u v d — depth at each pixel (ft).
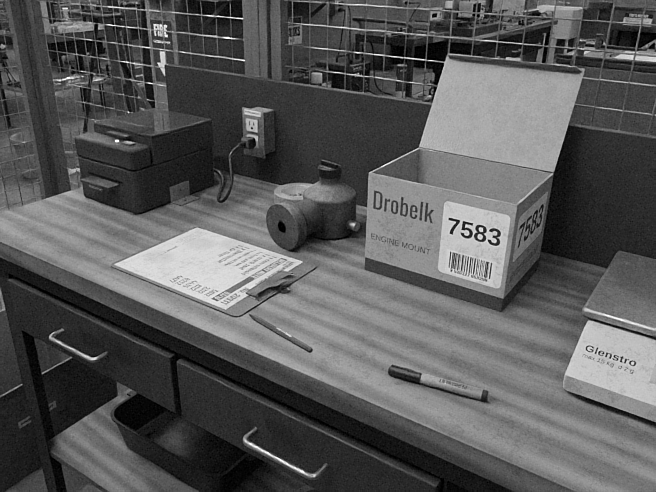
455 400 2.756
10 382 7.253
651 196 3.657
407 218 3.570
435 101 4.086
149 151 4.545
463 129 3.962
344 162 4.801
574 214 3.946
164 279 3.695
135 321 3.750
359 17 13.354
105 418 5.611
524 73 3.833
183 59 10.449
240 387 3.375
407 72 13.505
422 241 3.566
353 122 4.633
